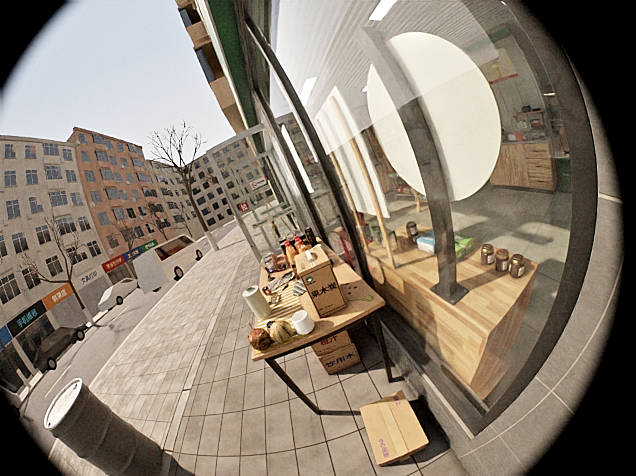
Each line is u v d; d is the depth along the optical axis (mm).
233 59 1133
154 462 517
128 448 446
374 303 712
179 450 721
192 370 1708
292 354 1534
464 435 258
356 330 1493
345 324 703
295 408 1008
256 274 3854
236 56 1109
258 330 737
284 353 750
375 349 1222
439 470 258
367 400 875
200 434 893
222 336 2204
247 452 727
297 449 701
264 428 902
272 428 891
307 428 832
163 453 662
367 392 929
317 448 677
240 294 3244
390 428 535
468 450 206
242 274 4233
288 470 568
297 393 824
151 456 549
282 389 1204
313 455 638
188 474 513
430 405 551
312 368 1307
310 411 950
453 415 359
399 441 451
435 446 398
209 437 865
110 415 556
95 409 470
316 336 700
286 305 982
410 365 713
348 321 701
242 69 1332
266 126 1942
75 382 550
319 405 974
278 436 821
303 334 714
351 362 1174
